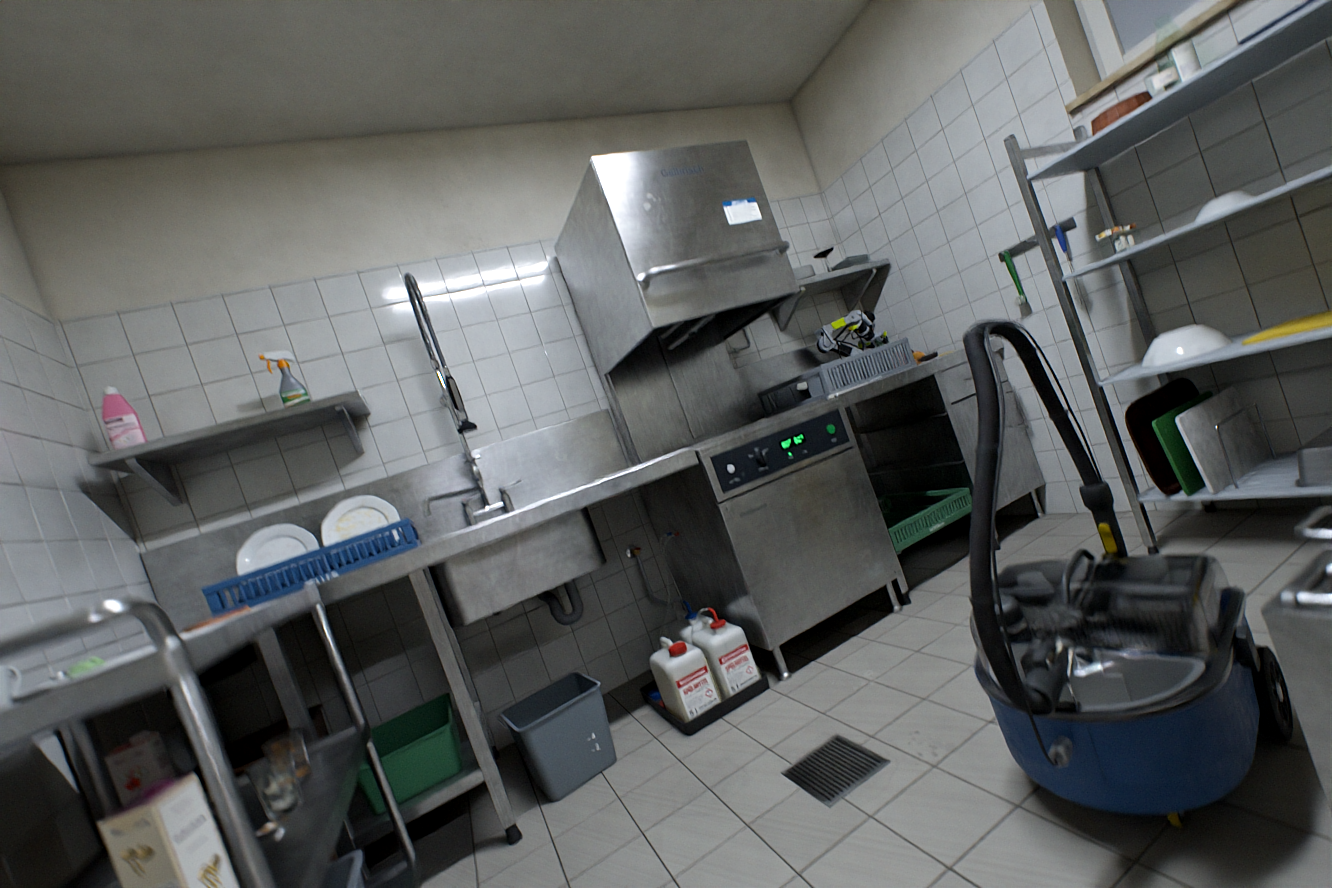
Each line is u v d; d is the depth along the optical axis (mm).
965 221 2550
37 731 592
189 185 2067
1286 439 1855
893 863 1080
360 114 2197
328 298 2189
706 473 1901
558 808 1672
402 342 2272
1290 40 1420
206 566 1924
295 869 820
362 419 2183
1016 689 868
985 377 930
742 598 1970
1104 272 2147
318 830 919
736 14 2385
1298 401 1801
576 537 1828
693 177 2031
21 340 1658
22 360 1628
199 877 733
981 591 854
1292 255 1711
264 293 2109
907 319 2989
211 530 1961
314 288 2175
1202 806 895
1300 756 1001
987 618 852
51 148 1873
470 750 1716
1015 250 2395
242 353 2060
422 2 1828
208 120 1981
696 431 2568
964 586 2194
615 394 2464
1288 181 1670
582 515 1850
